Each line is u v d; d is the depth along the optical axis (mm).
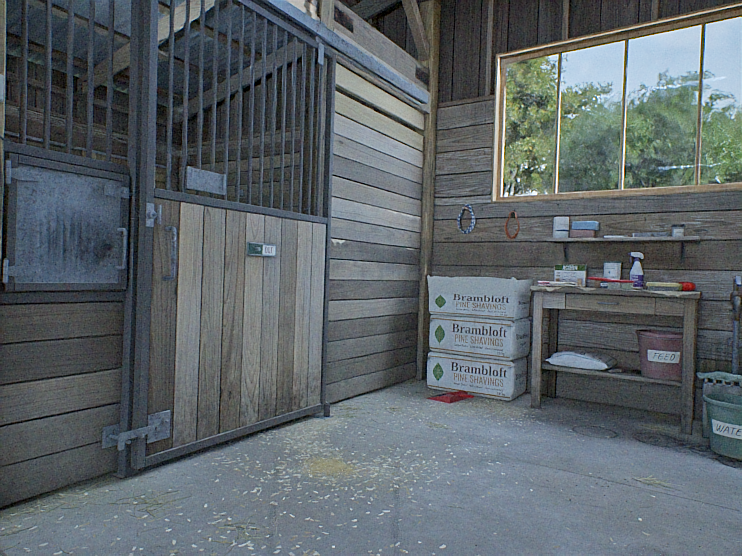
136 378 2270
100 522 1886
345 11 3559
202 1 2494
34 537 1775
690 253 3641
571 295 3600
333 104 3329
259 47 5684
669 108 15384
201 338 2531
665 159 15778
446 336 4146
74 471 2154
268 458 2561
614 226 3901
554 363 3770
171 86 2361
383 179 4064
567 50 4181
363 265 3863
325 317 3319
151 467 2402
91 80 2173
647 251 3782
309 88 3343
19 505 2005
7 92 5168
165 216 2346
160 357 2345
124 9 4798
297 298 3102
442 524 1941
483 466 2547
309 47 3171
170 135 2362
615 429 3270
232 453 2616
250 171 2770
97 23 4909
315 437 2906
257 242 2819
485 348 3953
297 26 3082
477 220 4480
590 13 4129
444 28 4805
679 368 3361
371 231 3944
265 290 2879
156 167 6299
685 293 3208
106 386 2252
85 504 2023
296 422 3182
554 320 4074
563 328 4085
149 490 2157
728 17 3620
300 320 3131
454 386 4104
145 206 2257
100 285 2182
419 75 4448
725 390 3109
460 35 4719
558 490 2293
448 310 4136
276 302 2954
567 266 3855
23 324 1979
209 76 6028
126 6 4769
